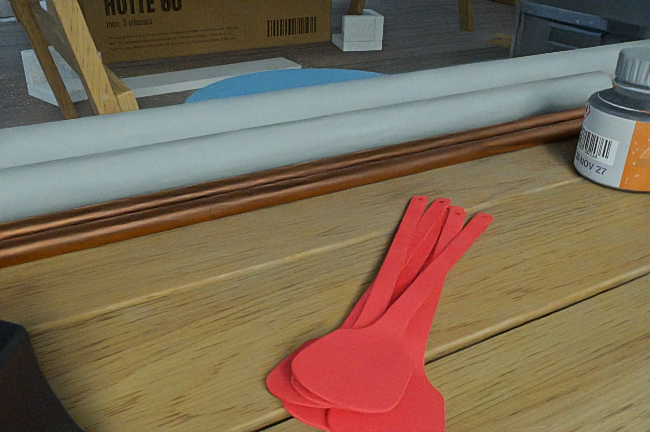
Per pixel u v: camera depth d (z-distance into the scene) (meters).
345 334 0.265
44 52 1.074
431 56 1.690
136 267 0.337
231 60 1.600
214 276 0.331
